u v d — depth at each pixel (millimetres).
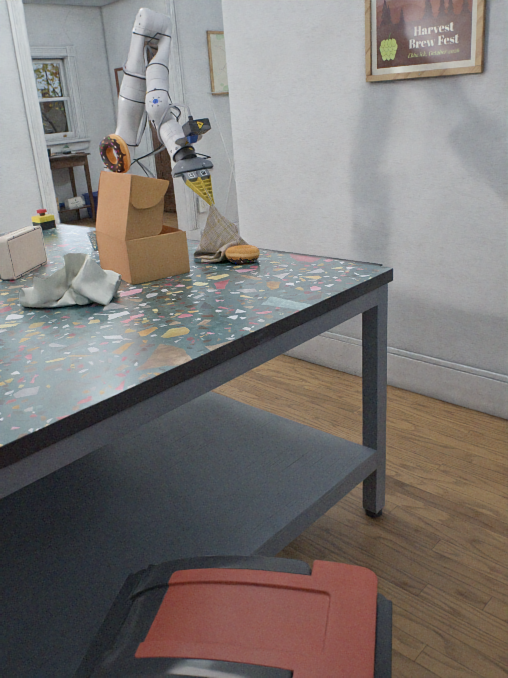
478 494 1823
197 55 4807
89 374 1023
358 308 1448
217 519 1434
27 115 3912
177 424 1887
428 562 1572
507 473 1911
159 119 1801
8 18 3706
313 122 2439
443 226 2185
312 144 2477
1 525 1465
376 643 824
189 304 1352
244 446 1736
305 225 2637
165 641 789
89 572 1292
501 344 2168
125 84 1921
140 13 1844
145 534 1400
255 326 1186
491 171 2001
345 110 2318
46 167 4082
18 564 1329
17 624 1165
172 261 1580
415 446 2103
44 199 4117
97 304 1404
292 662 734
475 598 1444
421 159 2163
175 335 1171
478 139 1997
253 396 2559
